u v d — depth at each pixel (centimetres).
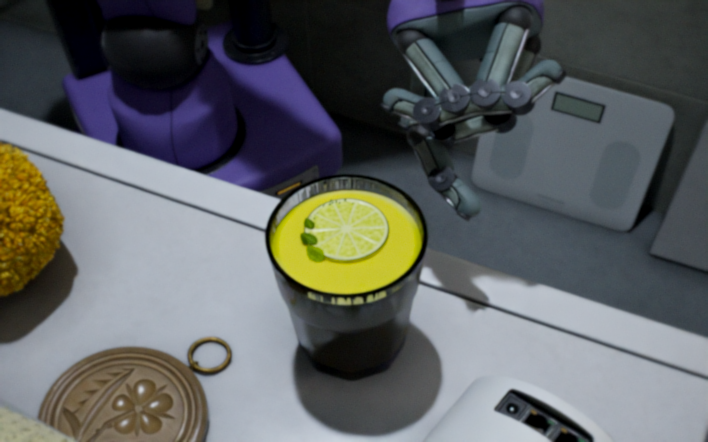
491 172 171.2
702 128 139.4
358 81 176.3
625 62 146.0
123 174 68.7
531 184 169.3
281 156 115.4
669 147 157.0
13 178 56.6
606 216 167.3
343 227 51.0
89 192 67.7
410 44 53.6
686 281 161.9
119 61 100.3
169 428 55.3
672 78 144.7
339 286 48.9
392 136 183.8
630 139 154.3
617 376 57.9
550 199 169.9
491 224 170.2
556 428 46.4
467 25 52.9
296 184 117.6
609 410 56.5
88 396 56.7
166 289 62.4
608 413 56.3
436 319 60.7
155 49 98.9
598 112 153.2
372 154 181.0
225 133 112.9
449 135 55.5
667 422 55.9
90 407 56.2
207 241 64.8
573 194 167.0
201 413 55.7
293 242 50.6
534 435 45.1
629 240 167.5
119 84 106.6
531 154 164.8
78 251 64.5
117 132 118.2
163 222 65.9
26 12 202.1
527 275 163.3
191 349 59.1
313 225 51.0
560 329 60.4
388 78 172.2
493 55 51.7
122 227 65.7
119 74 102.8
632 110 150.4
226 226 65.6
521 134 162.7
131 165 69.2
